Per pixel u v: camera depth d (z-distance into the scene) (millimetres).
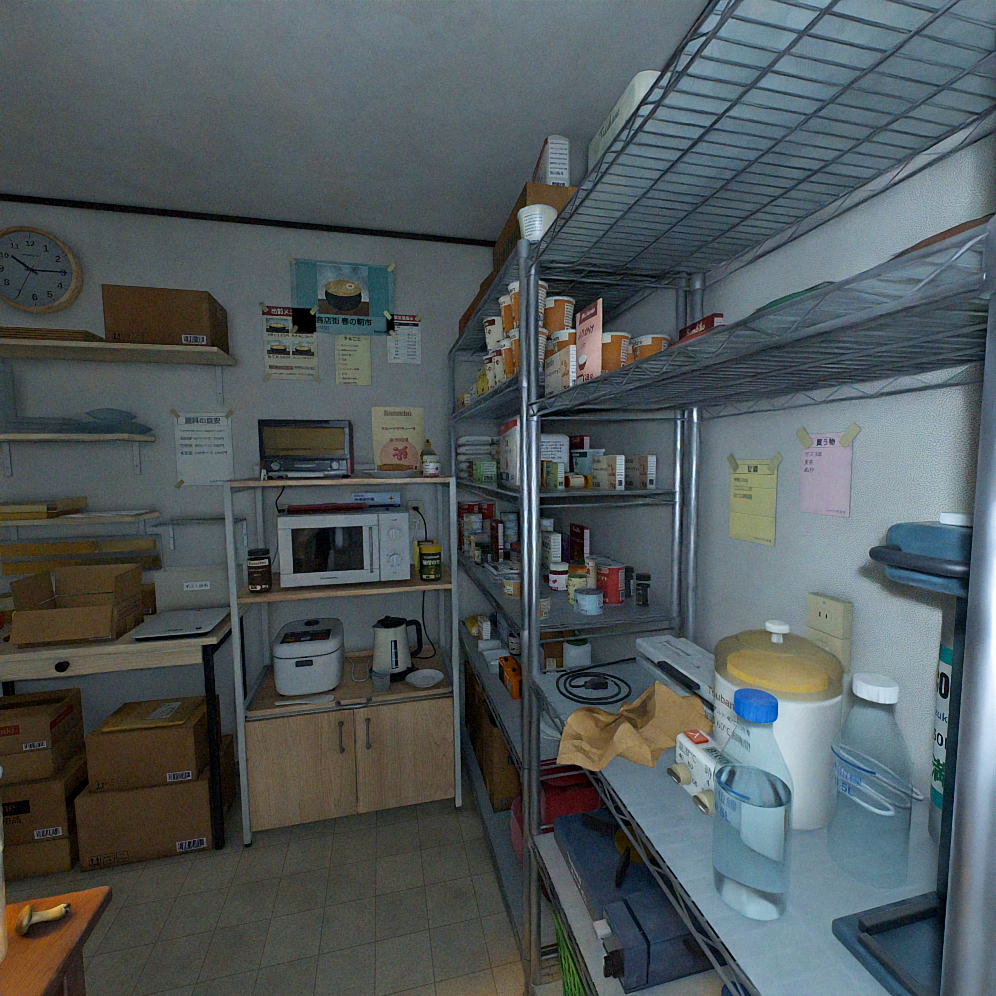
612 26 1131
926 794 710
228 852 1728
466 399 2022
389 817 1890
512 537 2050
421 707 1863
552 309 1269
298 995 1261
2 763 1604
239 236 1997
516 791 1750
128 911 1504
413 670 1952
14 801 1603
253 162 1628
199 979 1303
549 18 1109
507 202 1897
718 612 1139
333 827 1841
